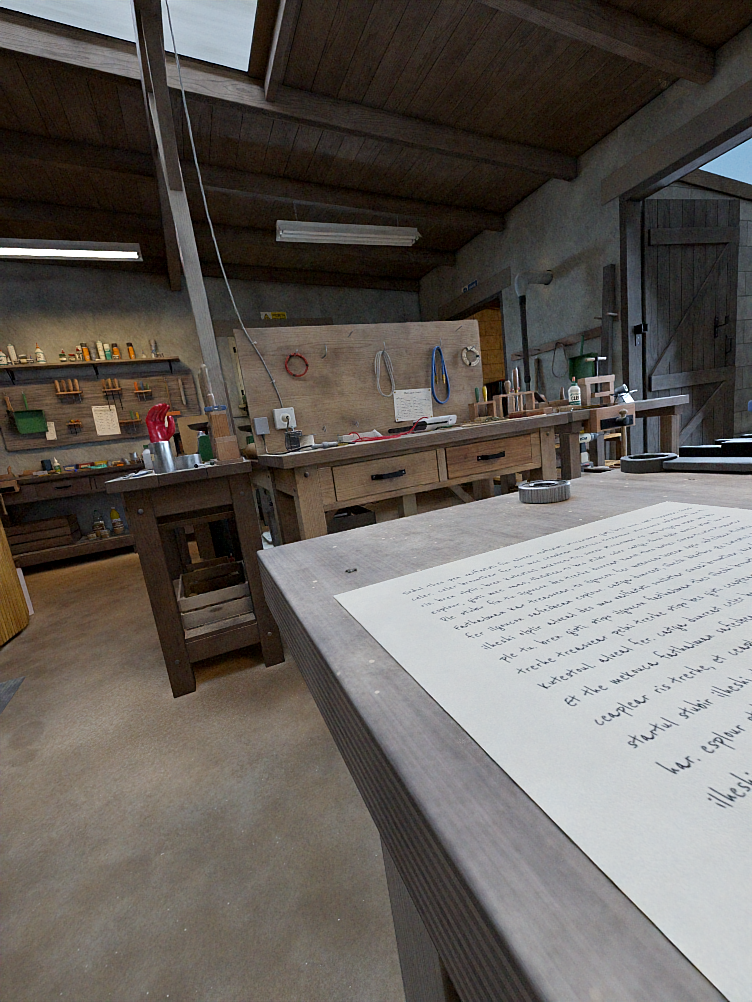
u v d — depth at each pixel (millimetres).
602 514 250
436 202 3842
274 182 3300
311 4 2052
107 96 2483
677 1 2187
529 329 4118
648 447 3482
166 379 4685
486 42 2318
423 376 2129
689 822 67
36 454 4342
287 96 2500
